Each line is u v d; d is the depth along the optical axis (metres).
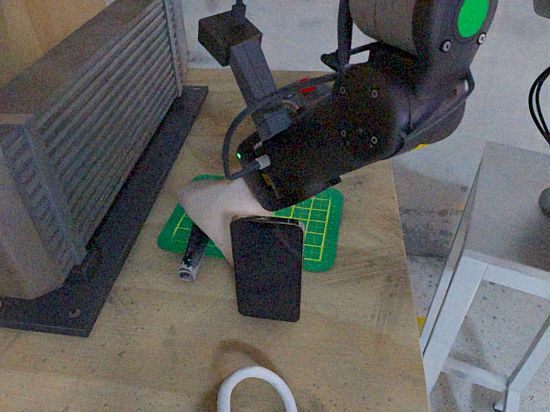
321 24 1.241
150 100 0.717
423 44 0.247
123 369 0.462
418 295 1.619
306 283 0.542
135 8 0.675
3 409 0.428
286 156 0.396
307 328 0.493
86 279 0.522
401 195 1.585
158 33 0.736
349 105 0.299
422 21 0.237
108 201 0.592
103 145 0.566
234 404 0.430
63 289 0.526
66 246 0.500
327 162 0.358
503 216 0.688
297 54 1.304
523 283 0.631
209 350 0.476
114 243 0.583
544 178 0.761
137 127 0.676
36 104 0.435
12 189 0.395
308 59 1.310
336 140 0.331
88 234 0.543
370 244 0.591
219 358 0.468
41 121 0.434
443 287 1.082
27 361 0.470
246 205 0.551
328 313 0.508
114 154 0.598
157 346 0.481
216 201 0.552
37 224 0.444
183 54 0.860
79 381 0.452
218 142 0.797
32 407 0.430
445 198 1.570
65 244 0.493
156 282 0.550
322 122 0.340
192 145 0.792
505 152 0.824
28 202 0.427
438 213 1.616
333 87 0.314
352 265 0.563
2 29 0.834
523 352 1.426
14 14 0.864
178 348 0.479
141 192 0.665
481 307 1.571
